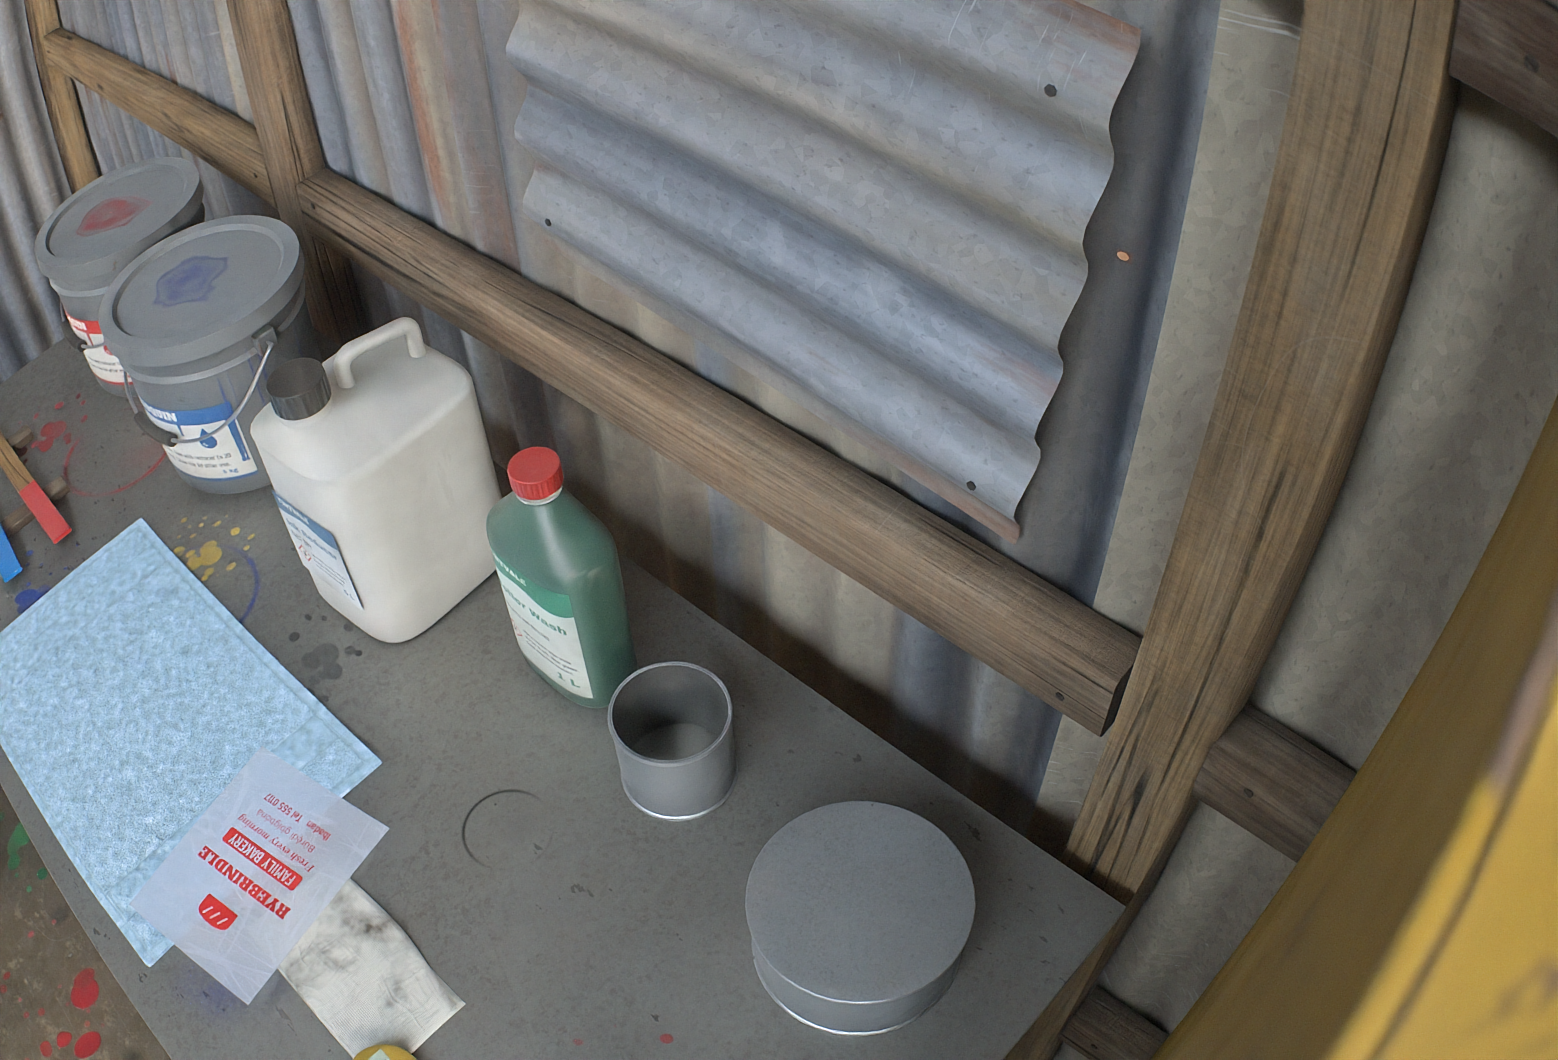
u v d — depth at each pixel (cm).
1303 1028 11.5
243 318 105.3
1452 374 54.5
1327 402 54.9
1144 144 61.6
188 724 100.0
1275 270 52.9
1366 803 30.7
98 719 100.3
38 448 126.6
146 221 120.2
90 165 208.0
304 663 105.1
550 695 102.5
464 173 109.6
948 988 84.1
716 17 73.9
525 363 112.4
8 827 179.8
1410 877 11.0
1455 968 9.0
